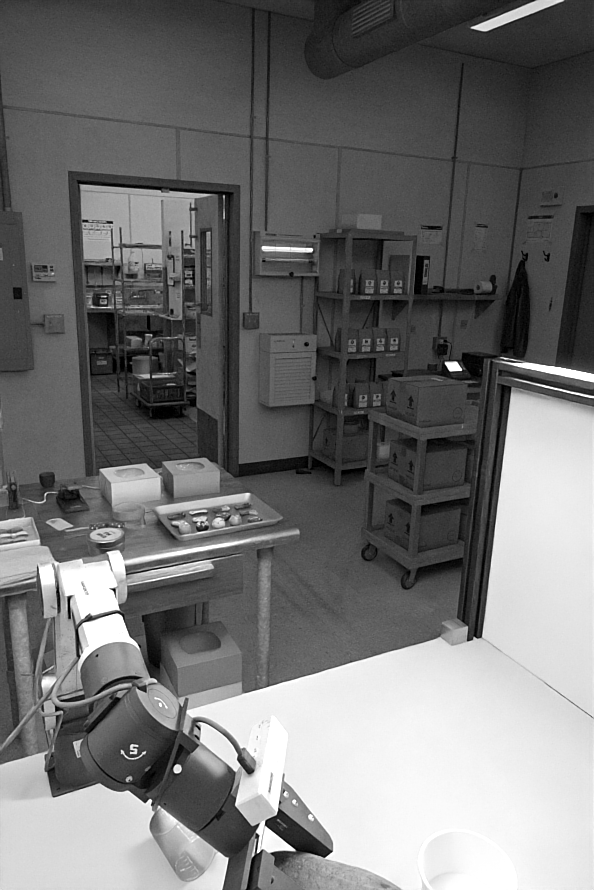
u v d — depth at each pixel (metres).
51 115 3.961
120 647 0.615
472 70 5.211
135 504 1.998
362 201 5.056
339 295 4.726
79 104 4.014
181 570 1.777
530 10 3.934
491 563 1.330
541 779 1.001
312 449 5.385
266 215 4.711
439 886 0.815
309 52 4.208
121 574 0.762
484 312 5.886
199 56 4.260
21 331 4.068
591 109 5.021
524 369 1.151
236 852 0.553
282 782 0.627
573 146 5.193
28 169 3.976
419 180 5.240
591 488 1.099
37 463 4.432
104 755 0.535
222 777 0.561
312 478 5.173
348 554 3.864
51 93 3.932
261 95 4.504
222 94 4.384
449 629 1.341
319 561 3.763
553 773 1.014
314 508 4.556
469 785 0.985
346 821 0.915
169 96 4.237
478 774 1.007
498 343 6.054
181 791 0.542
